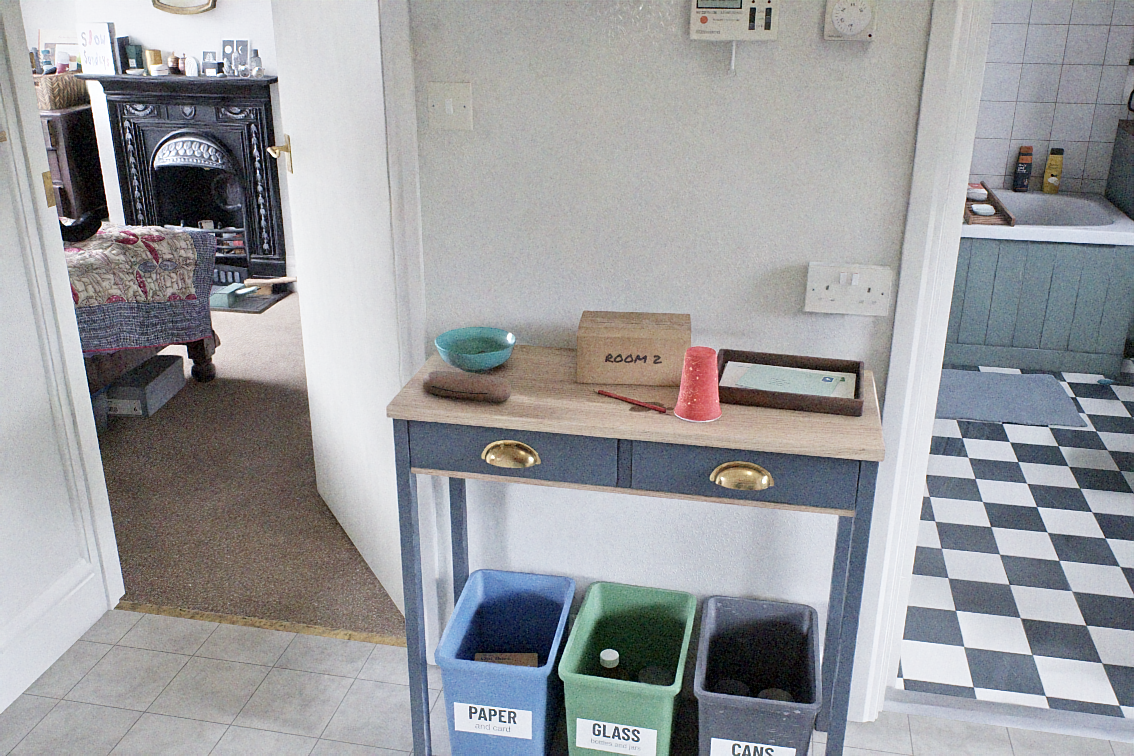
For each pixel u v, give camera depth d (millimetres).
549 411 1799
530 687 1996
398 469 1875
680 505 2189
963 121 1834
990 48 4383
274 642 2529
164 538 2972
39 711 2302
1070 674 2414
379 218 2233
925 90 1788
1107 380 3993
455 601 2312
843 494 1719
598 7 1863
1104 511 3107
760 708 1892
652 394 1867
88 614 2572
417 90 1984
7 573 2314
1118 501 3163
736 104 1875
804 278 1964
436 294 2127
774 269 1969
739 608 2188
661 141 1926
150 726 2258
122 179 5022
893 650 2332
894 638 2321
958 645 2514
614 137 1941
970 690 2362
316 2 2354
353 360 2602
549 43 1903
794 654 2198
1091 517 3075
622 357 1888
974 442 3537
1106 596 2702
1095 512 3104
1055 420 3674
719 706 1918
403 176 2033
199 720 2275
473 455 1834
